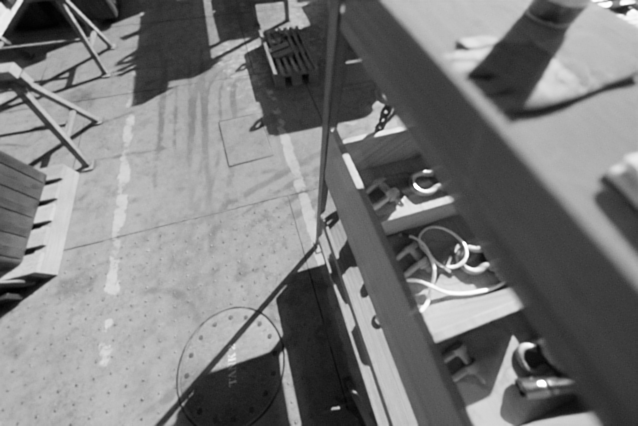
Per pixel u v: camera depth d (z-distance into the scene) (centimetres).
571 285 12.7
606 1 318.6
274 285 135.6
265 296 132.6
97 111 197.8
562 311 13.5
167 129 190.6
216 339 121.5
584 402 13.6
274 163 177.6
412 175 67.3
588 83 24.1
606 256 11.0
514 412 44.1
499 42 26.3
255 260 142.1
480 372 46.9
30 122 189.6
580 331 12.9
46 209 140.8
